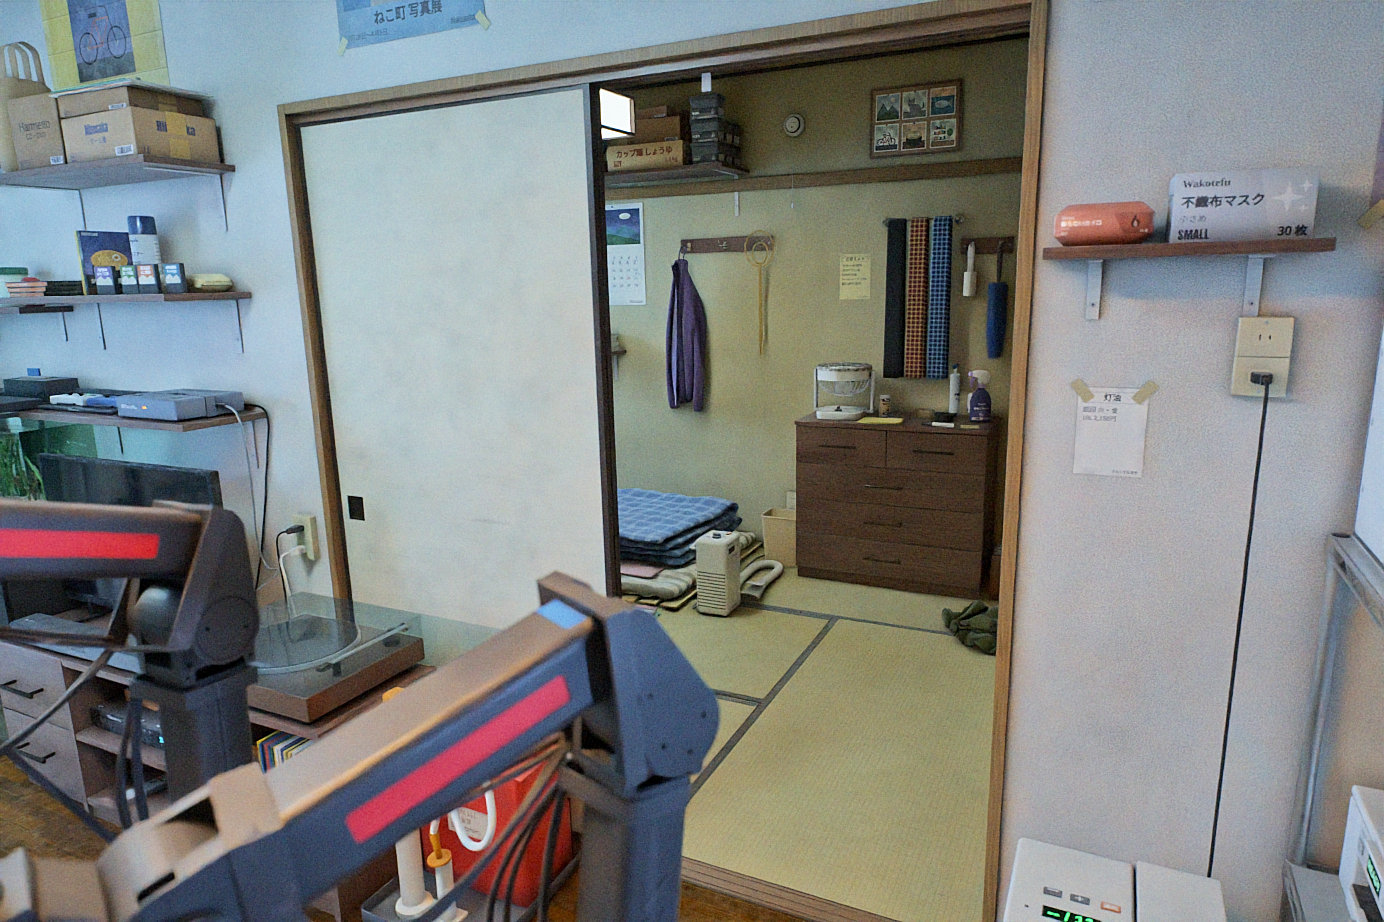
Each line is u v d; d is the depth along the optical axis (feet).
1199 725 4.839
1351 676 4.471
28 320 9.087
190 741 2.206
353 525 7.623
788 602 12.365
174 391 7.760
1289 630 4.554
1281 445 4.407
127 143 6.712
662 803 1.706
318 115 6.843
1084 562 4.937
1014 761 5.347
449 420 6.897
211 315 7.805
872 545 12.710
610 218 15.032
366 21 6.399
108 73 7.765
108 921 1.142
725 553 11.655
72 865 1.211
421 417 7.022
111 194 8.087
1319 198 4.142
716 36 5.243
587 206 5.968
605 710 1.677
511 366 6.523
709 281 14.461
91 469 7.741
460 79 6.109
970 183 12.392
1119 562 4.855
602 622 1.549
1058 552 4.989
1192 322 4.472
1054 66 4.518
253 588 2.243
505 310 6.446
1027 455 4.958
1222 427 4.506
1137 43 4.339
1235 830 4.864
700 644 11.013
